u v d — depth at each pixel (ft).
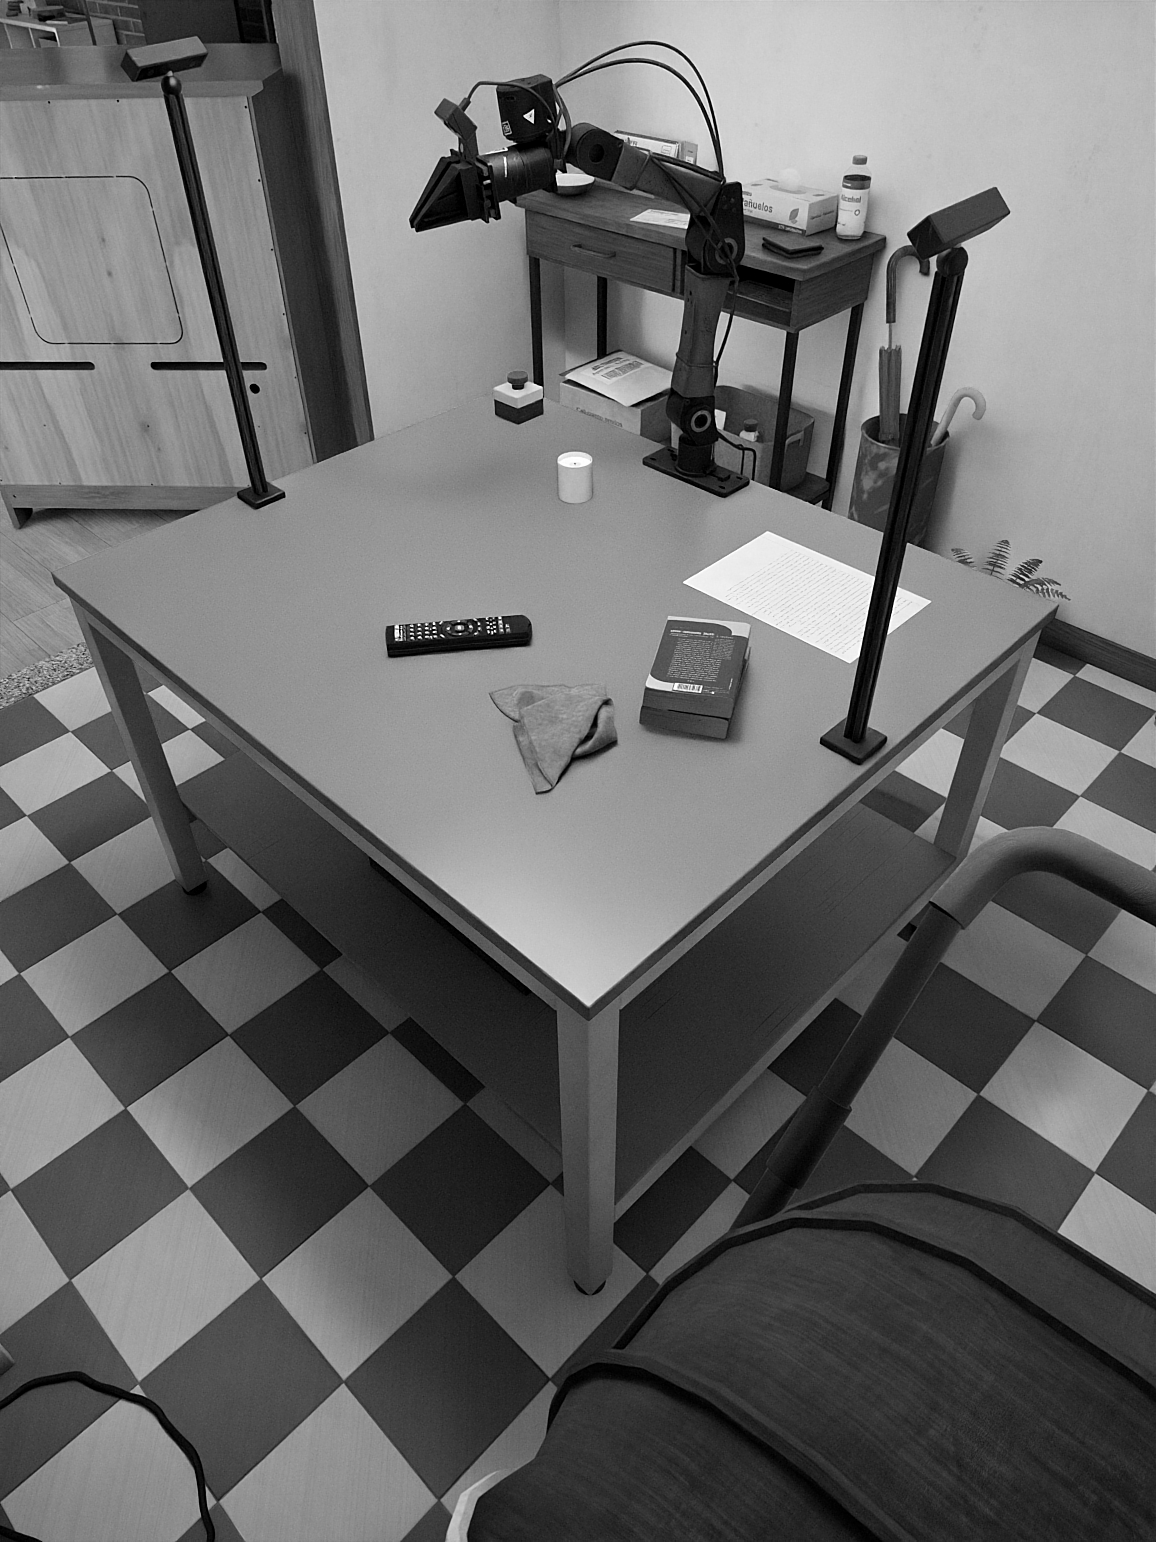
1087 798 7.602
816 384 9.345
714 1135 5.736
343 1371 4.894
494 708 4.622
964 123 7.457
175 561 5.584
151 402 9.793
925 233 2.974
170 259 8.938
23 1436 4.710
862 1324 1.569
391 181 8.935
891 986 2.582
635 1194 4.823
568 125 4.783
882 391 8.495
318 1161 5.667
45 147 8.423
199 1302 5.134
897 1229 1.713
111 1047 6.213
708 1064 5.173
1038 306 7.713
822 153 8.287
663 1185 5.533
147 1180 5.601
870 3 7.501
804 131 8.302
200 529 5.829
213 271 5.257
